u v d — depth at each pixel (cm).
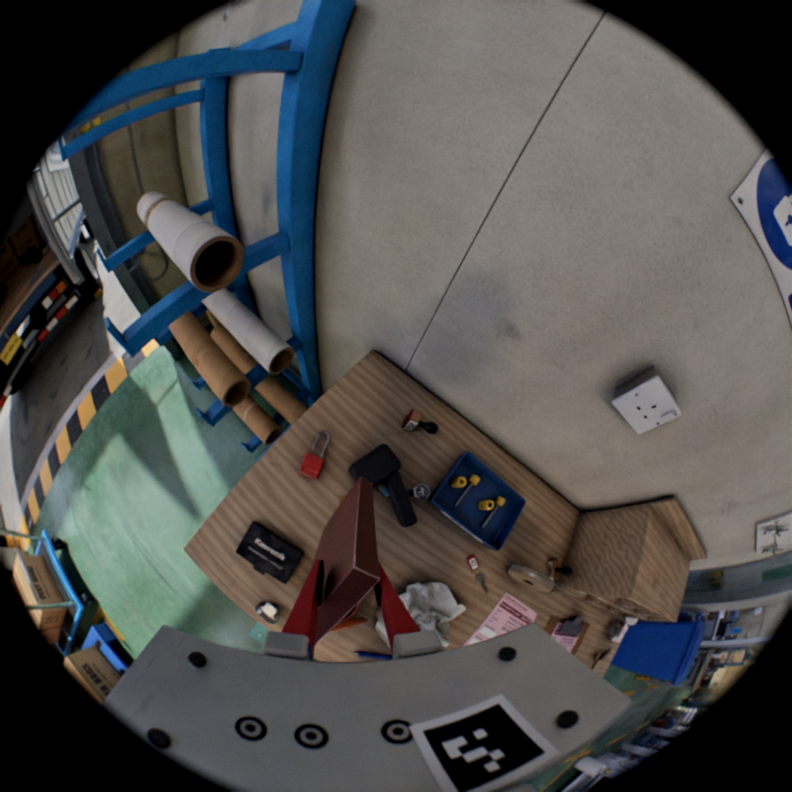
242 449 106.7
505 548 46.4
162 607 50.4
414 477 49.0
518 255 26.4
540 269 26.0
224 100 16.2
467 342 42.7
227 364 51.1
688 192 7.1
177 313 27.3
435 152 20.8
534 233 23.0
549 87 7.7
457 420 57.7
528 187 19.0
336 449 47.2
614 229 16.4
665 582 26.4
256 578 31.3
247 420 79.8
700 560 29.9
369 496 21.3
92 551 39.9
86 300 87.5
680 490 28.6
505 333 36.5
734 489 16.8
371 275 43.8
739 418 13.8
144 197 23.8
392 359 60.1
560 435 43.7
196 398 108.3
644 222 13.4
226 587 28.3
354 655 28.6
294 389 129.1
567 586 39.9
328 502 42.2
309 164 26.8
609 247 18.3
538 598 41.7
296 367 111.0
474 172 20.9
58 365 62.0
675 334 18.2
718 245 7.8
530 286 28.5
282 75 12.7
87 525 45.2
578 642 35.3
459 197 24.6
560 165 14.9
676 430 24.5
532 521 50.9
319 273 51.8
